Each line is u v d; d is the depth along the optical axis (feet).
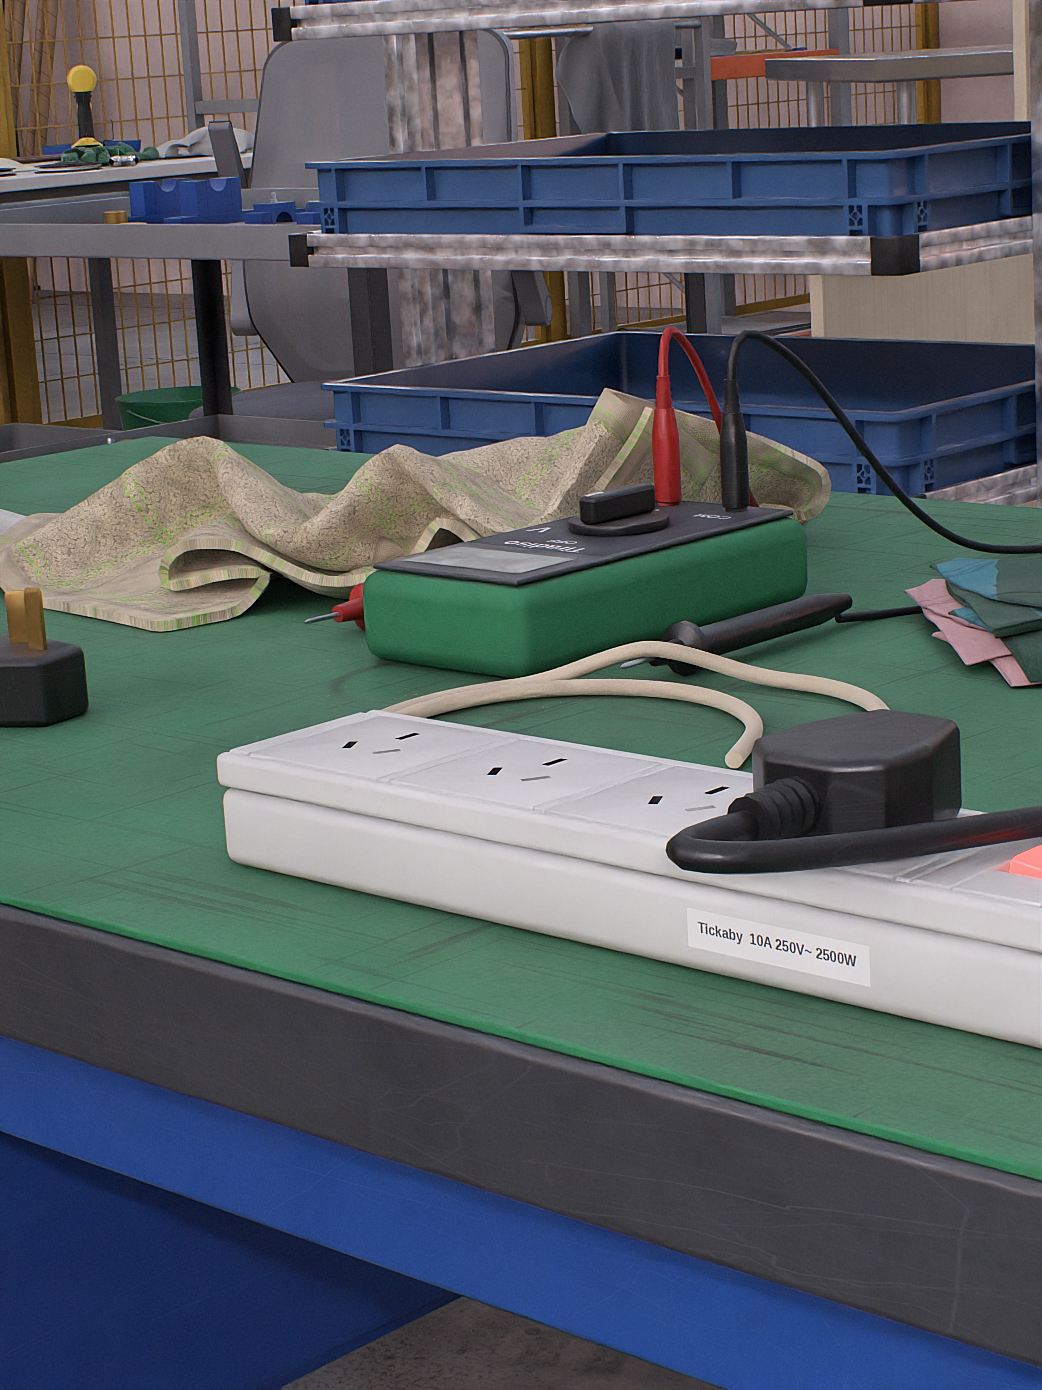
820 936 2.013
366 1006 2.114
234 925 2.288
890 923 1.978
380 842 2.314
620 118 23.922
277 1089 2.199
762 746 2.052
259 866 2.431
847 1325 2.000
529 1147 2.017
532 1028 2.011
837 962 2.007
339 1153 2.347
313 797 2.360
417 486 3.644
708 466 3.584
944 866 1.998
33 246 11.114
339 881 2.361
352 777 2.332
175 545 3.582
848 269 6.657
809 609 3.189
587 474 3.454
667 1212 1.935
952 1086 1.857
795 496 3.811
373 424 7.879
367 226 7.769
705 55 24.893
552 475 3.945
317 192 12.541
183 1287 3.145
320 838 2.364
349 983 2.131
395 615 3.172
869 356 8.249
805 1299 2.022
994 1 30.277
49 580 3.734
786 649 3.166
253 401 15.111
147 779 2.765
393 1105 2.109
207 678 3.193
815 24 29.389
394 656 3.194
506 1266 2.233
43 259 42.223
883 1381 1.987
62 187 19.212
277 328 16.303
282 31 7.742
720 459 3.391
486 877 2.237
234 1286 3.200
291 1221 2.409
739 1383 2.084
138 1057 2.315
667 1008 2.036
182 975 2.253
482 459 3.939
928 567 3.582
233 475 3.711
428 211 7.606
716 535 3.299
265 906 2.334
